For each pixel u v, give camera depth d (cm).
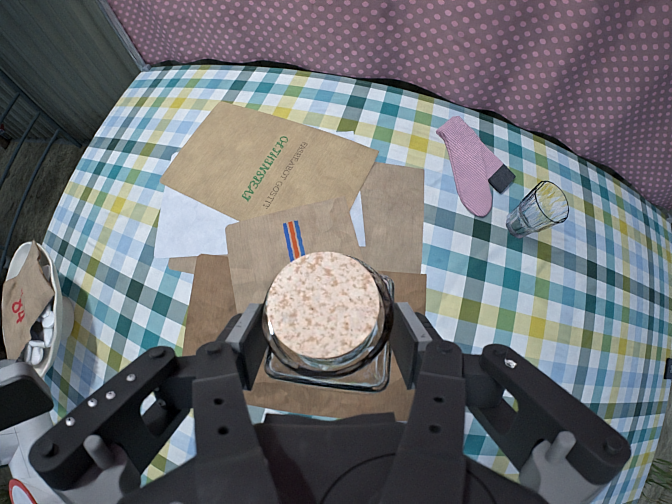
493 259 43.8
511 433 5.6
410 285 42.9
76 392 37.7
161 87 60.4
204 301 43.2
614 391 33.8
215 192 48.9
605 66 28.3
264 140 52.1
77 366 39.4
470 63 43.4
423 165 49.6
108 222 48.7
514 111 50.1
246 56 59.0
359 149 50.6
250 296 43.2
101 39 65.1
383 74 55.9
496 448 34.1
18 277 33.3
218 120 54.6
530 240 44.6
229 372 6.9
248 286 43.6
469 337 40.2
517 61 39.2
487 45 38.1
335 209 46.9
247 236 46.0
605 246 43.4
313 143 51.3
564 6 23.3
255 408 38.1
